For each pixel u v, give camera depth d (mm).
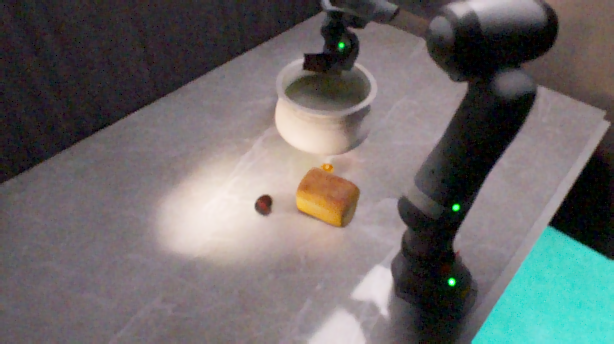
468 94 730
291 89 1462
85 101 1469
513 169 1427
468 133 743
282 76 1343
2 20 1160
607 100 1754
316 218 1283
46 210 1296
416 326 1058
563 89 1849
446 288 1044
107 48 1431
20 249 1201
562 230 2233
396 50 1928
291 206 1314
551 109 1647
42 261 1175
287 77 1373
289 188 1363
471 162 776
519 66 694
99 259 1181
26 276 1143
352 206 1229
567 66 1788
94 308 1083
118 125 1566
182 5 1561
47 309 1080
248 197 1337
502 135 719
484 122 712
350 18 1115
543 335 1866
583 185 2022
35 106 1342
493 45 664
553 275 2068
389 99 1682
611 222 2026
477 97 708
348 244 1221
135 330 1046
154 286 1127
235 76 1782
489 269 1168
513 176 1405
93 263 1172
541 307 1956
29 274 1147
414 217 844
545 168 1431
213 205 1314
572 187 2066
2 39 1184
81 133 1509
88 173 1402
